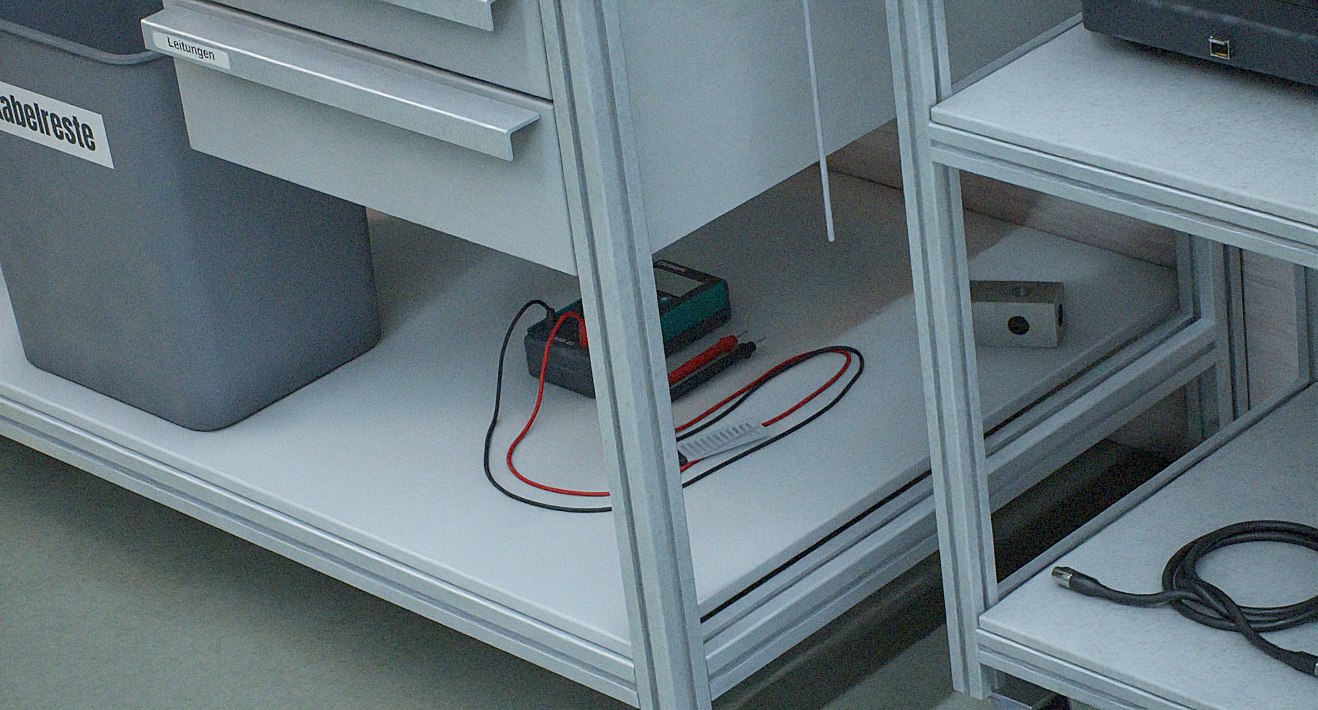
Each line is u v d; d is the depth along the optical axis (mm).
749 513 3128
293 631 3441
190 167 3243
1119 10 2762
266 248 3331
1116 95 2739
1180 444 3509
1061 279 3425
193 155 3242
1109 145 2668
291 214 3341
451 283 3561
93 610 3515
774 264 3517
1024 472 3215
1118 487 3493
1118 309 3362
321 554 3239
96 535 3637
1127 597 2931
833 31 2965
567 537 3128
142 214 3259
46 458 3784
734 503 3145
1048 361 3294
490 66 2804
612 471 2891
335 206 3377
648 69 2828
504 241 2879
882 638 3316
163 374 3352
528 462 3245
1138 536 3026
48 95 3280
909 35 2739
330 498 3231
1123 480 3503
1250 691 2817
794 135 2962
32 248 3413
